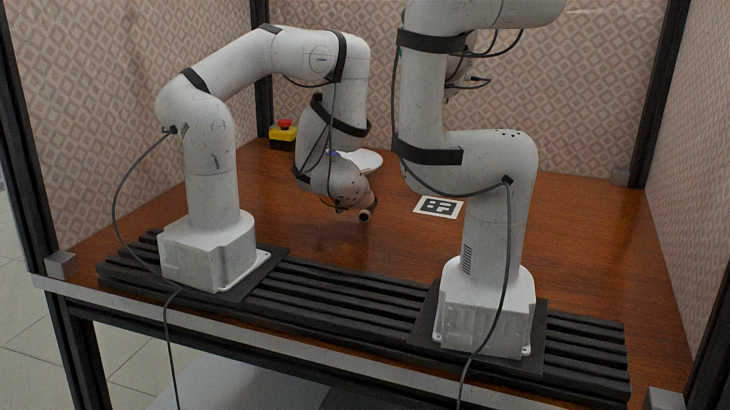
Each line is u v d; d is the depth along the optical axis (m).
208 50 1.385
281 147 1.576
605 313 0.900
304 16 1.533
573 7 1.301
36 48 0.924
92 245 1.074
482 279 0.733
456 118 1.500
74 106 1.019
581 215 1.232
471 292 0.733
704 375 0.631
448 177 0.652
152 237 1.024
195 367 1.488
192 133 0.798
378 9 1.457
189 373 1.467
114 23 1.079
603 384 0.695
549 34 1.342
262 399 1.388
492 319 0.708
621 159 1.397
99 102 1.075
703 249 0.834
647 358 0.802
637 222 1.205
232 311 0.864
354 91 0.950
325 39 0.883
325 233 1.136
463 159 0.651
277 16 1.559
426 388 0.776
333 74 0.941
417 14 0.583
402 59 0.627
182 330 0.917
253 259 0.916
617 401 0.702
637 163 1.350
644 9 1.254
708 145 0.895
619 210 1.259
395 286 0.890
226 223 0.870
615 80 1.331
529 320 0.724
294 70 0.884
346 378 0.844
